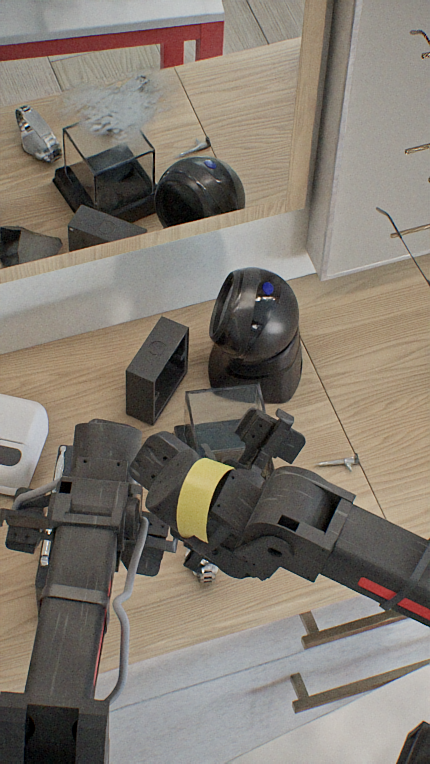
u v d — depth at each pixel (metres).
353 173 2.042
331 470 2.091
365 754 1.910
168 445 1.617
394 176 2.072
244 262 2.191
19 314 2.124
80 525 1.588
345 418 2.132
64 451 1.964
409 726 1.929
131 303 2.179
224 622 1.977
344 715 1.934
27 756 1.479
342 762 1.904
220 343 2.069
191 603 1.988
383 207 2.110
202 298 2.219
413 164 2.066
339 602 2.099
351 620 2.147
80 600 1.528
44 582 1.882
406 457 2.104
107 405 2.133
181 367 2.156
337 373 2.169
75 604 1.525
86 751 1.445
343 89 1.930
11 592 1.990
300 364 2.146
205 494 1.530
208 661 2.105
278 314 2.046
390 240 2.166
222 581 2.005
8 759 1.452
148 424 2.119
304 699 2.190
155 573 1.817
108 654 1.951
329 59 1.948
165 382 2.150
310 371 2.169
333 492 1.516
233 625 1.986
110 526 1.586
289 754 1.907
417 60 1.929
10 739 1.445
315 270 2.252
